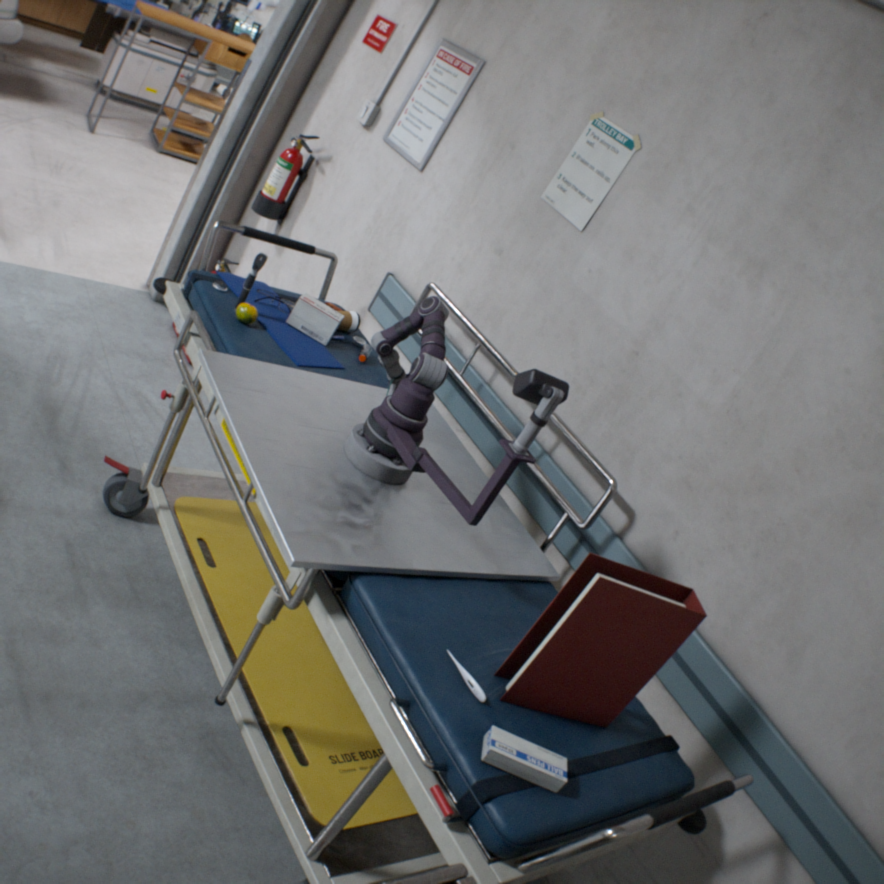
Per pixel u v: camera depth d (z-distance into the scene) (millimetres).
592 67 2245
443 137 2715
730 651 1764
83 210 4264
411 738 1346
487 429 2378
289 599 1642
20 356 2896
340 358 2370
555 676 1479
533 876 1302
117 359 3251
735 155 1874
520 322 2358
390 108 2974
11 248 3504
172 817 1771
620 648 1464
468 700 1453
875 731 1484
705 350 1901
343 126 3204
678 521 1909
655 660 1497
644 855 1842
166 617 2295
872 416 1578
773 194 1791
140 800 1760
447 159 2685
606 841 1158
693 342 1928
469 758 1333
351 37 3270
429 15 2867
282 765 1838
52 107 5502
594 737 1541
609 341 2116
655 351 2007
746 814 1666
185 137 6257
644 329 2038
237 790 1939
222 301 2277
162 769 1868
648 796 1476
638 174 2093
